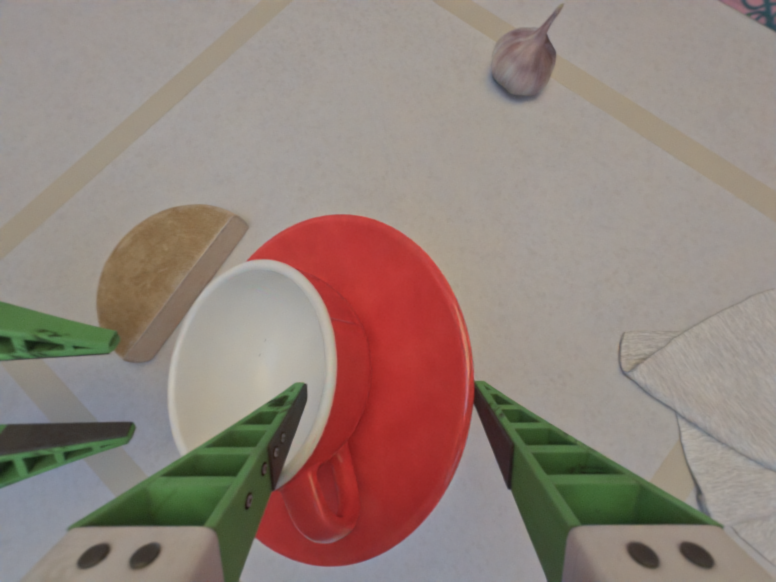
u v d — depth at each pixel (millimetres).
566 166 304
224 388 167
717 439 245
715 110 311
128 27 350
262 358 180
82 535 65
